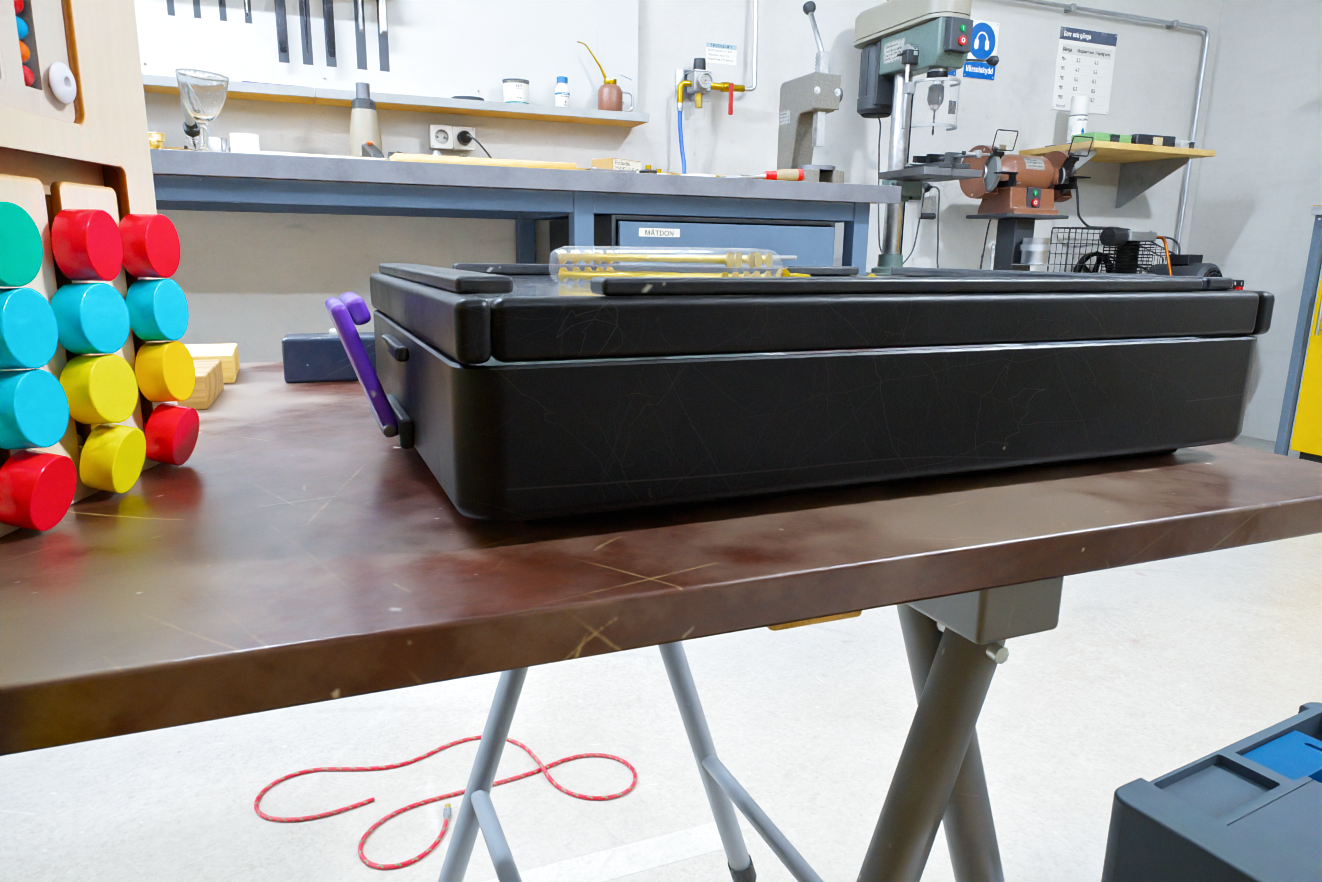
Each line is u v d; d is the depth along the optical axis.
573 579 0.264
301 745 1.265
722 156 2.866
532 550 0.289
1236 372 0.419
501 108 2.446
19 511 0.286
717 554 0.287
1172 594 1.881
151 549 0.285
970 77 3.164
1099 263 3.451
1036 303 0.360
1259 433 3.536
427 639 0.231
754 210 2.241
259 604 0.242
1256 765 0.662
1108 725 1.350
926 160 2.622
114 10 0.358
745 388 0.313
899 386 0.340
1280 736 0.713
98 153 0.348
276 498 0.344
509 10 2.494
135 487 0.357
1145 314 0.386
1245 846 0.571
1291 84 3.333
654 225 2.136
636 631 0.255
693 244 2.185
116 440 0.334
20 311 0.281
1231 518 0.349
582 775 1.202
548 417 0.286
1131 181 3.486
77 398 0.321
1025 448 0.374
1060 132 3.377
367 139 2.228
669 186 2.067
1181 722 1.362
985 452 0.365
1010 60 3.219
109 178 0.372
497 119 2.573
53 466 0.294
